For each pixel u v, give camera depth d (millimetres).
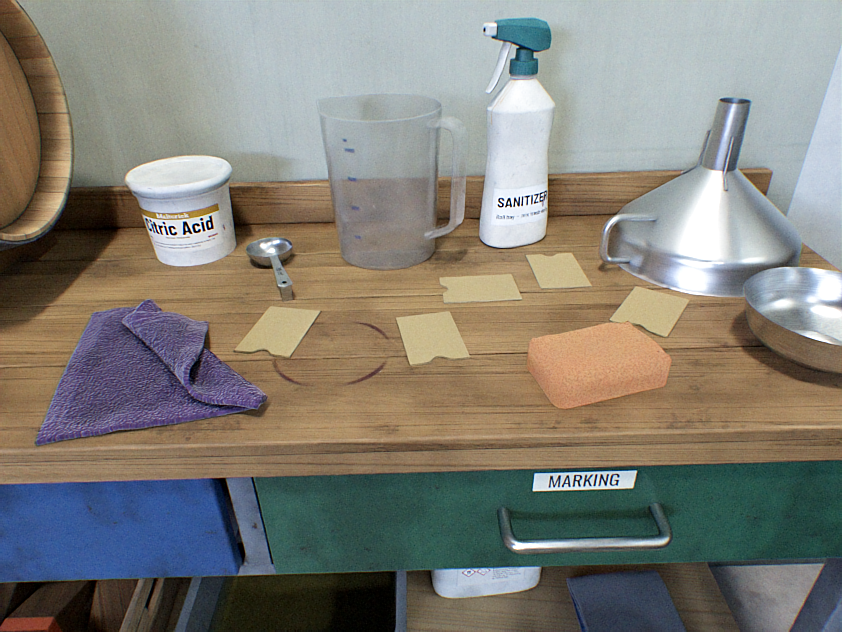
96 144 855
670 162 884
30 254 785
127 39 785
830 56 811
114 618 956
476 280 724
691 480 540
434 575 989
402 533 571
